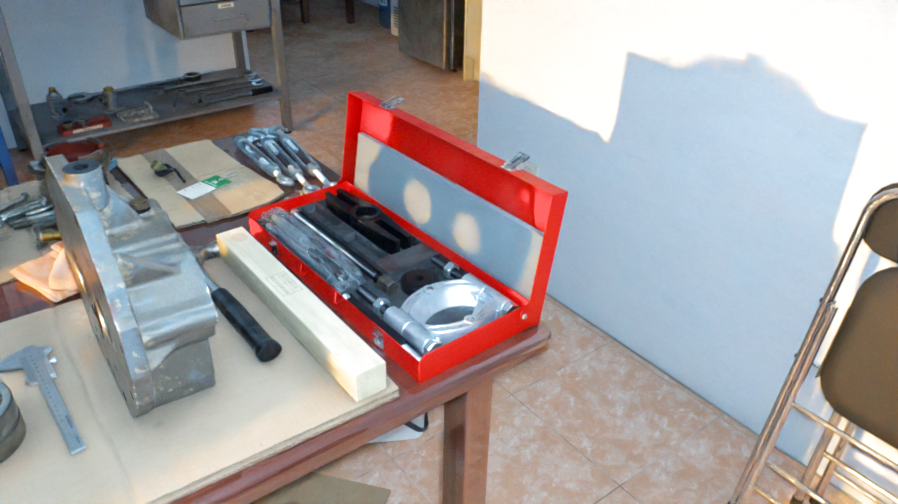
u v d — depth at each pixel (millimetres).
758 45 1596
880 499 1605
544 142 2248
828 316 1450
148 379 765
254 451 848
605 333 2287
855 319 1444
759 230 1736
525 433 1922
